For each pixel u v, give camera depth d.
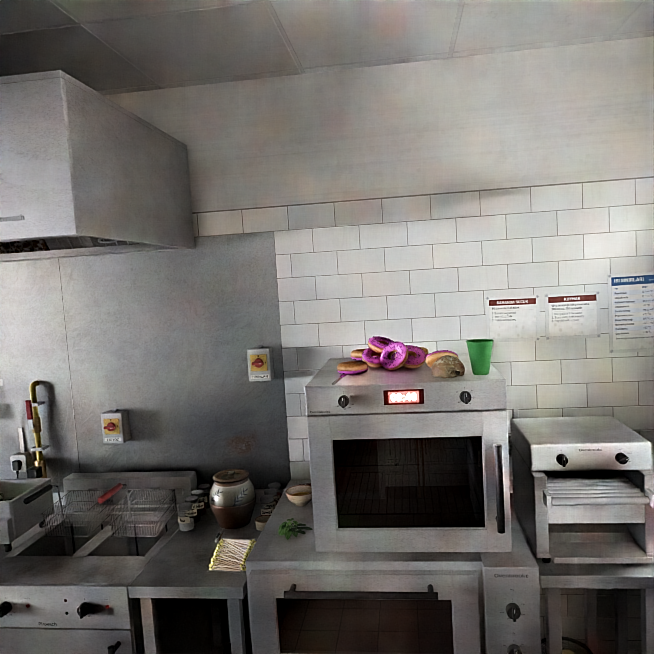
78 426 2.725
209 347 2.610
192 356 2.624
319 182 2.485
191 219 2.550
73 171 1.642
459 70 2.373
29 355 2.722
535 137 2.361
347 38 2.114
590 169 2.346
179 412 2.657
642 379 2.394
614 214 2.349
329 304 2.525
